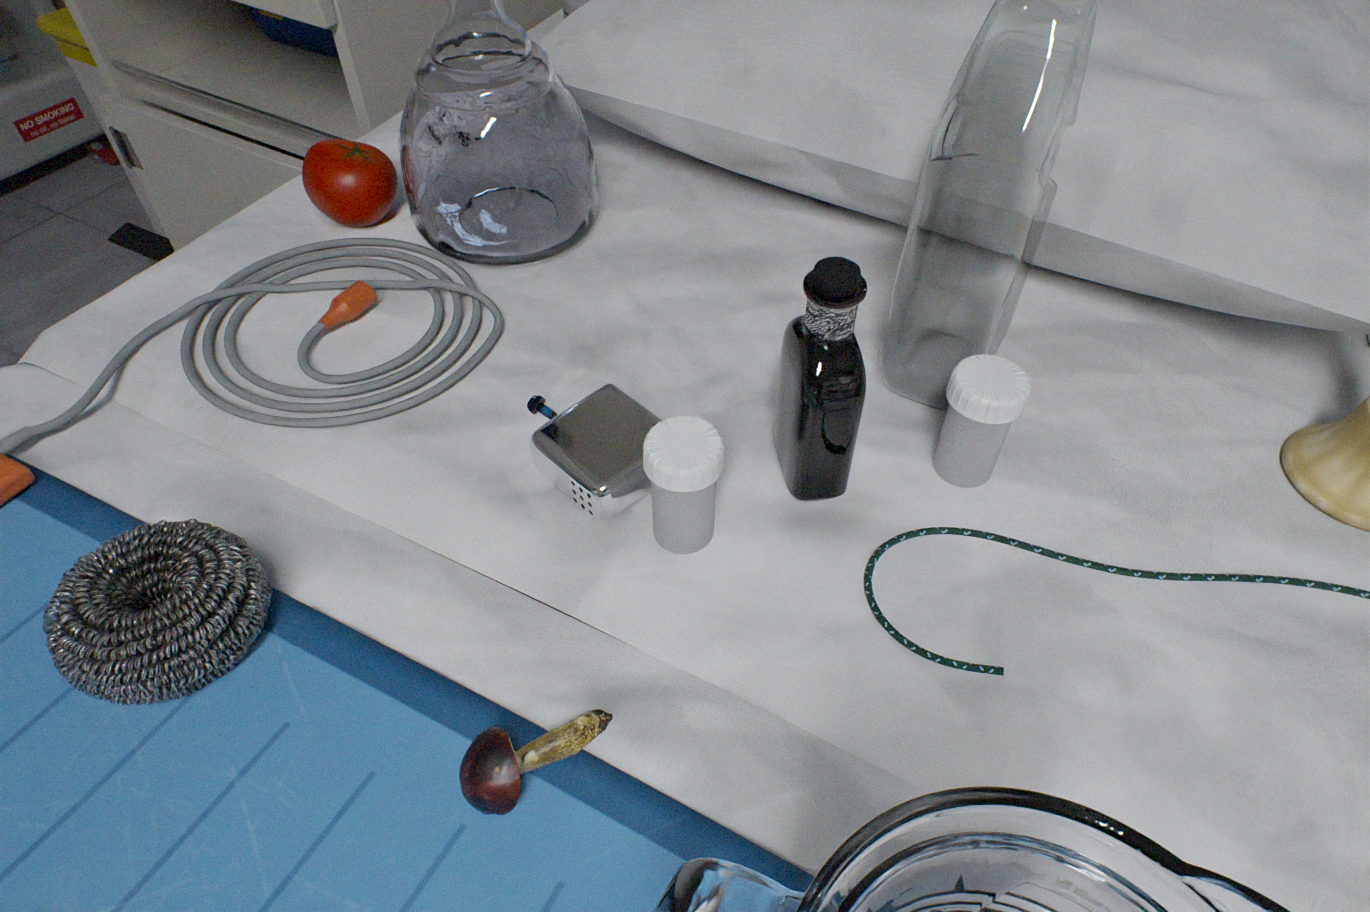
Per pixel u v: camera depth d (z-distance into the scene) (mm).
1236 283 557
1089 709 443
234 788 406
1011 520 519
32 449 540
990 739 432
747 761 420
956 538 511
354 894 378
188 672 414
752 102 655
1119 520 522
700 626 470
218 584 424
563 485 512
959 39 621
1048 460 551
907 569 496
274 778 409
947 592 486
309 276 654
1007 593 486
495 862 386
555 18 960
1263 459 556
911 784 426
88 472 528
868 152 631
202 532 446
